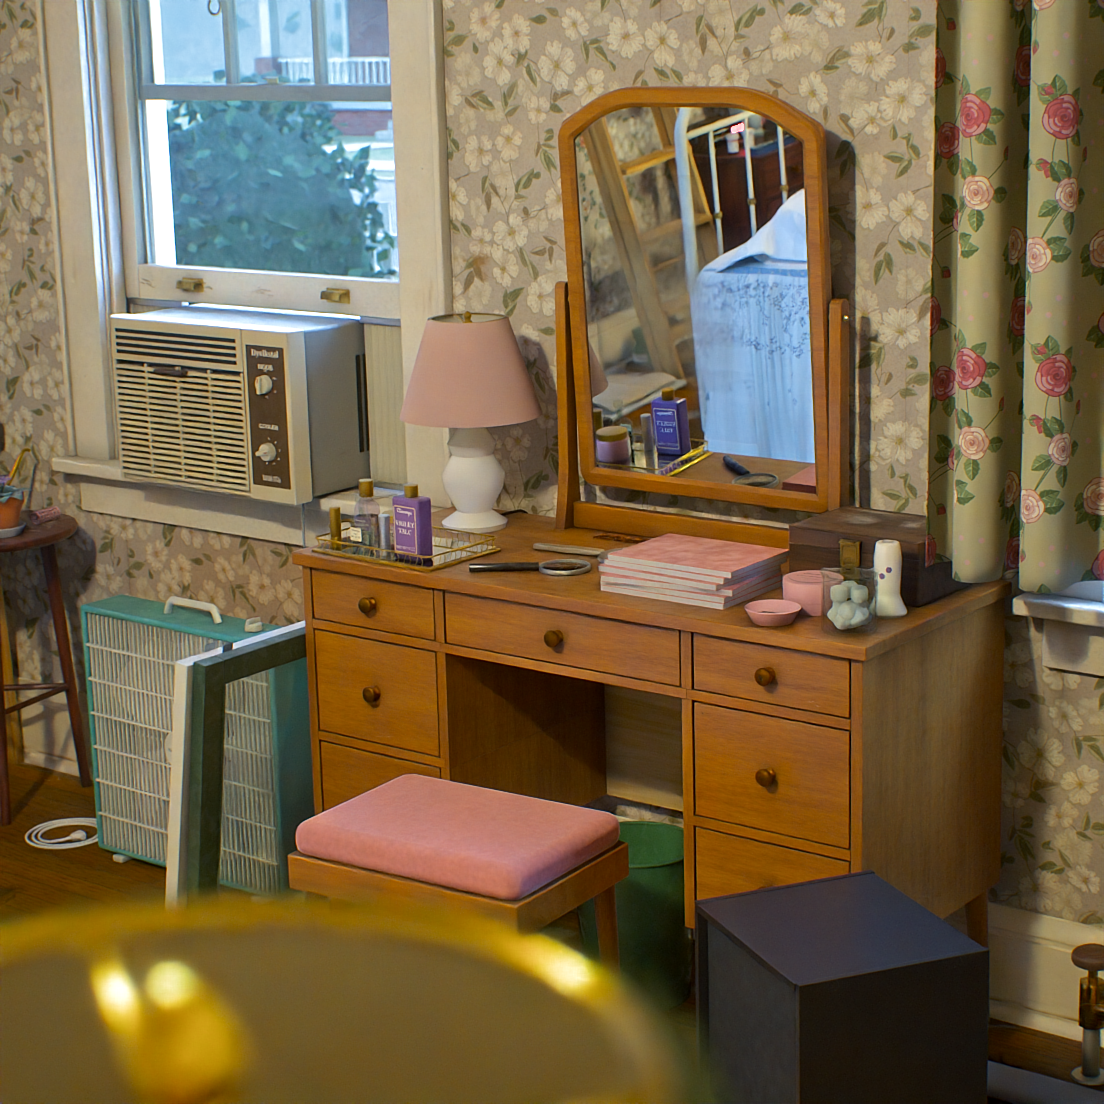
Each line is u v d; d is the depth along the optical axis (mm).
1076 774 3714
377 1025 341
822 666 3399
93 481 4999
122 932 322
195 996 269
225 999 340
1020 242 3396
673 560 3635
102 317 4891
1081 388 3359
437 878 3401
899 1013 3050
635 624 3594
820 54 3741
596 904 3567
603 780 4249
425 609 3857
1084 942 3742
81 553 5096
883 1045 3051
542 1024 324
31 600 5233
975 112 3283
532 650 3732
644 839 4037
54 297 4985
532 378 4232
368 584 3925
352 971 335
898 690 3450
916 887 3569
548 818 3528
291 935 331
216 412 4541
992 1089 3557
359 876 3478
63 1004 332
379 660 3944
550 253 4151
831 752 3419
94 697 4629
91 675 4632
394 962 331
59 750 5245
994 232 3319
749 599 3609
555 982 314
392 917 320
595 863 3489
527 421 4259
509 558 3914
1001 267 3339
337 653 4002
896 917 3199
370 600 3922
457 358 4003
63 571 5145
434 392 4014
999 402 3382
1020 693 3747
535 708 4061
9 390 5136
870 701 3387
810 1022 3002
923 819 3561
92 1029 338
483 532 4108
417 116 4251
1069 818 3738
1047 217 3248
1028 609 3635
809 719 3430
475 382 3999
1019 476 3475
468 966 325
